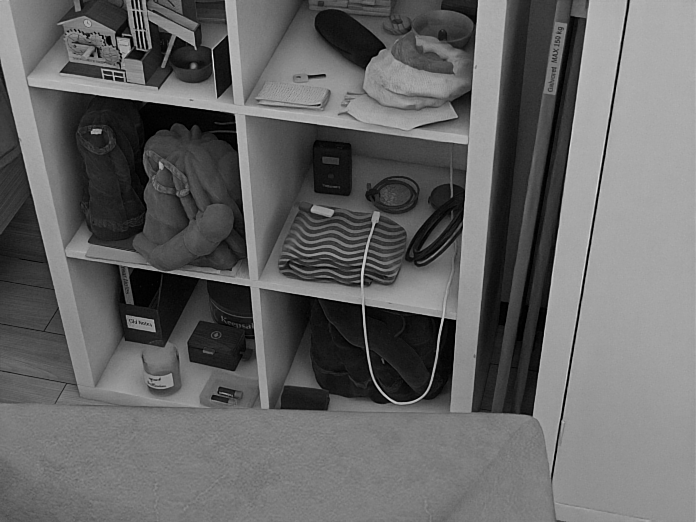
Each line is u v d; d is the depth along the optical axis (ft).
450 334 7.411
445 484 4.226
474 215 5.856
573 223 5.079
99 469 4.285
